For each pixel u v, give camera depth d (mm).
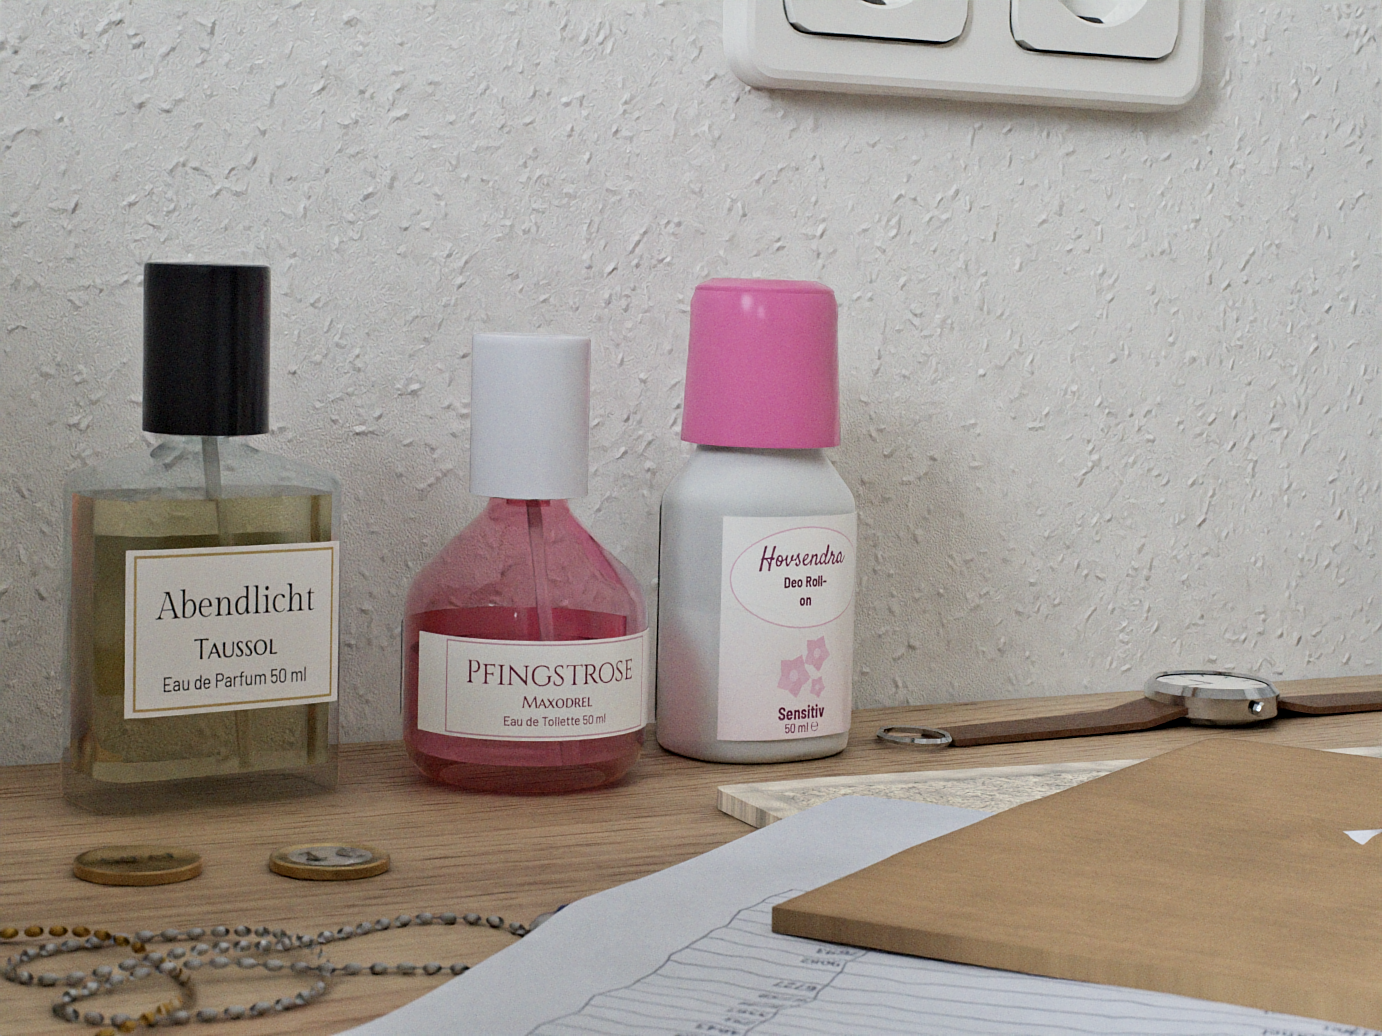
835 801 585
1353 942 460
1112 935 460
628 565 702
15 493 622
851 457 733
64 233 623
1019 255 755
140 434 636
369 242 660
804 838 549
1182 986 439
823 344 653
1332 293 812
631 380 698
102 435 631
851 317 729
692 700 653
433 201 667
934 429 746
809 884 512
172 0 631
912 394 741
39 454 624
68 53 620
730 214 708
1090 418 772
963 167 743
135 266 632
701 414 653
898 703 747
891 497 741
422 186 665
